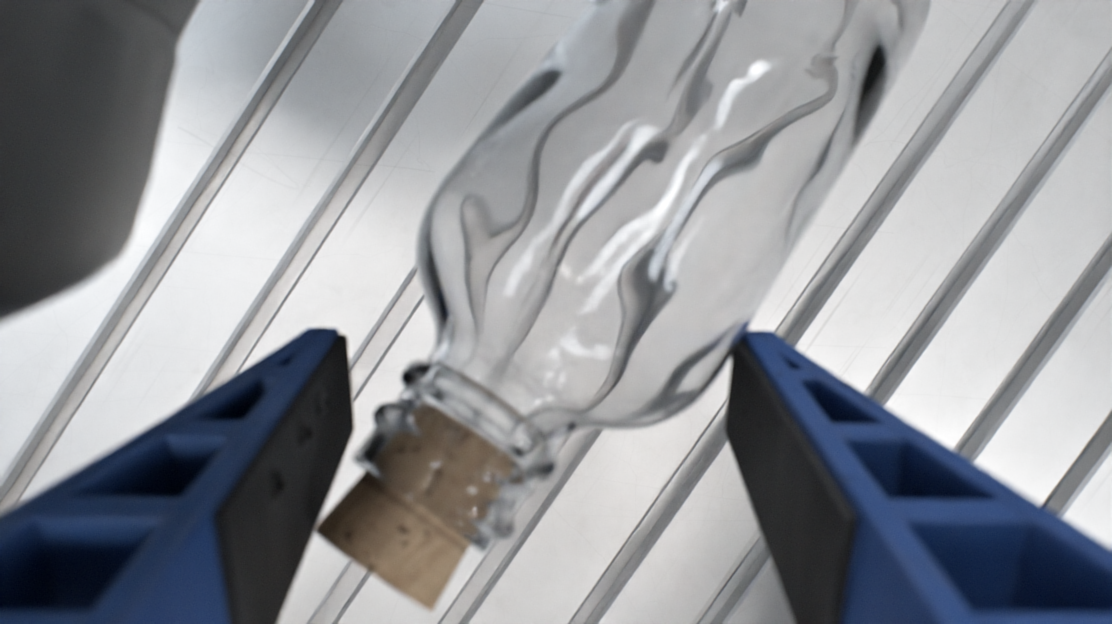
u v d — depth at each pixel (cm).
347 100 33.6
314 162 33.8
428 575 8.4
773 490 8.7
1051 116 34.3
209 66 33.4
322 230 35.3
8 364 34.3
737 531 35.6
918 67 34.0
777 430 8.5
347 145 33.8
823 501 7.1
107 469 7.0
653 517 36.7
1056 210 34.6
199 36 33.3
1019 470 35.6
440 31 34.3
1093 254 34.8
